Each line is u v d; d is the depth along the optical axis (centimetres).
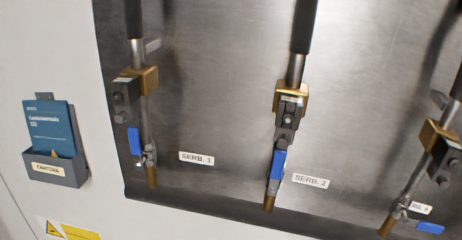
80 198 82.1
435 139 34.0
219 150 57.2
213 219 73.9
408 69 35.5
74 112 58.4
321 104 44.6
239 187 62.9
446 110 32.0
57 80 53.6
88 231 94.2
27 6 40.9
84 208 85.2
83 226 93.0
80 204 84.3
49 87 55.3
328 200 58.9
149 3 38.3
